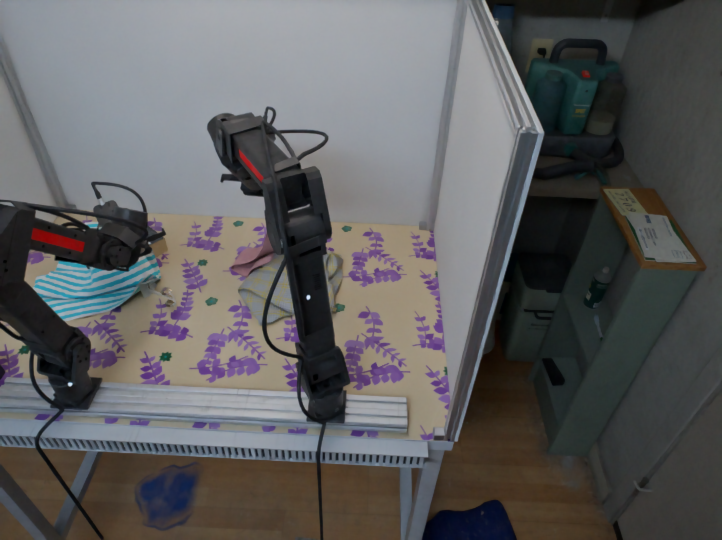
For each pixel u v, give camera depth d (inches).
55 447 39.95
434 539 66.51
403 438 39.50
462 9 43.31
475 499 71.60
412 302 49.95
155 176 55.82
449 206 47.39
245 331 46.73
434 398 42.17
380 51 46.39
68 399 38.61
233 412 39.35
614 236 66.44
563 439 73.86
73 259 35.69
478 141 35.89
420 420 40.67
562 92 66.83
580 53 72.04
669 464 57.44
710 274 51.90
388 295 50.55
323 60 47.11
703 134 53.91
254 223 58.18
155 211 58.84
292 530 67.95
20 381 40.82
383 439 39.60
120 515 68.71
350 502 70.81
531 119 23.79
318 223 31.75
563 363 81.16
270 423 39.65
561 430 72.40
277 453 39.46
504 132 28.94
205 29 45.76
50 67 48.52
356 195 56.39
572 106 65.33
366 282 51.78
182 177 55.77
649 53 65.07
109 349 44.84
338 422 38.84
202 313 48.16
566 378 79.09
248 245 55.39
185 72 48.33
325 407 37.95
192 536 67.06
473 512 69.40
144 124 51.92
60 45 47.16
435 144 52.09
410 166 53.82
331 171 54.57
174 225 57.51
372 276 52.44
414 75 47.67
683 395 55.37
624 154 70.30
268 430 39.67
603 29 69.92
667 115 60.57
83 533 66.95
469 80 40.43
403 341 46.41
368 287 51.28
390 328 47.48
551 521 69.73
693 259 52.79
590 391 66.43
